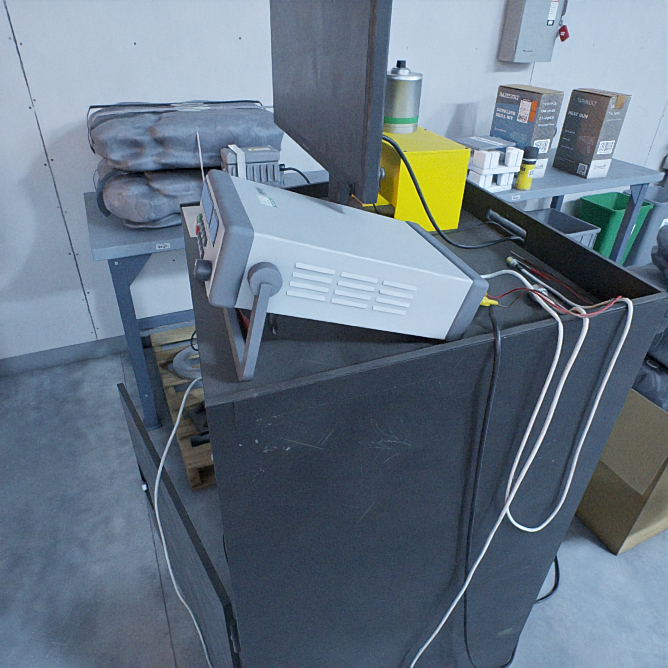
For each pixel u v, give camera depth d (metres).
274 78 1.022
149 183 1.678
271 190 0.661
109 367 2.444
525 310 0.737
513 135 2.404
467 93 2.635
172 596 1.509
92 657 1.362
